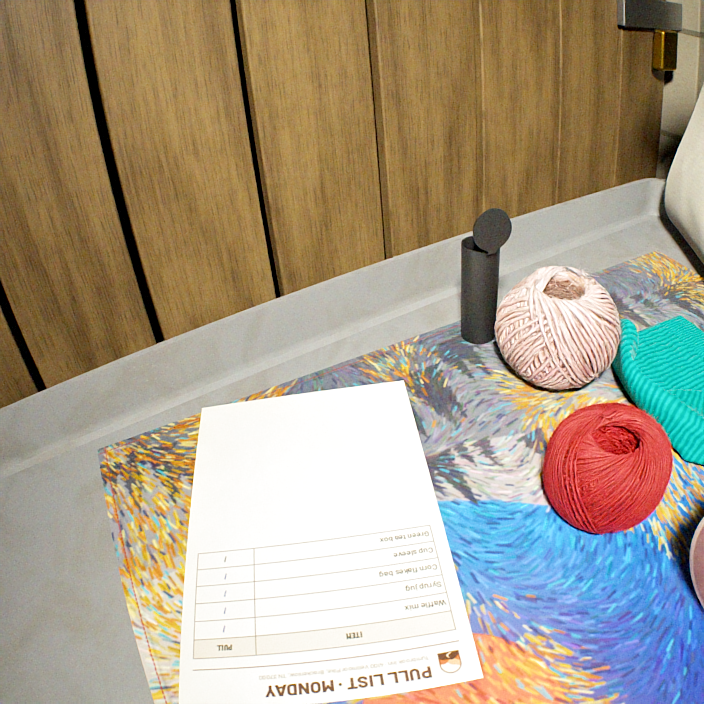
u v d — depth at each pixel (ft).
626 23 2.287
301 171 1.954
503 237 1.228
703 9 2.351
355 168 2.057
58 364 1.807
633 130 2.748
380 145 2.101
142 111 1.563
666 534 0.910
